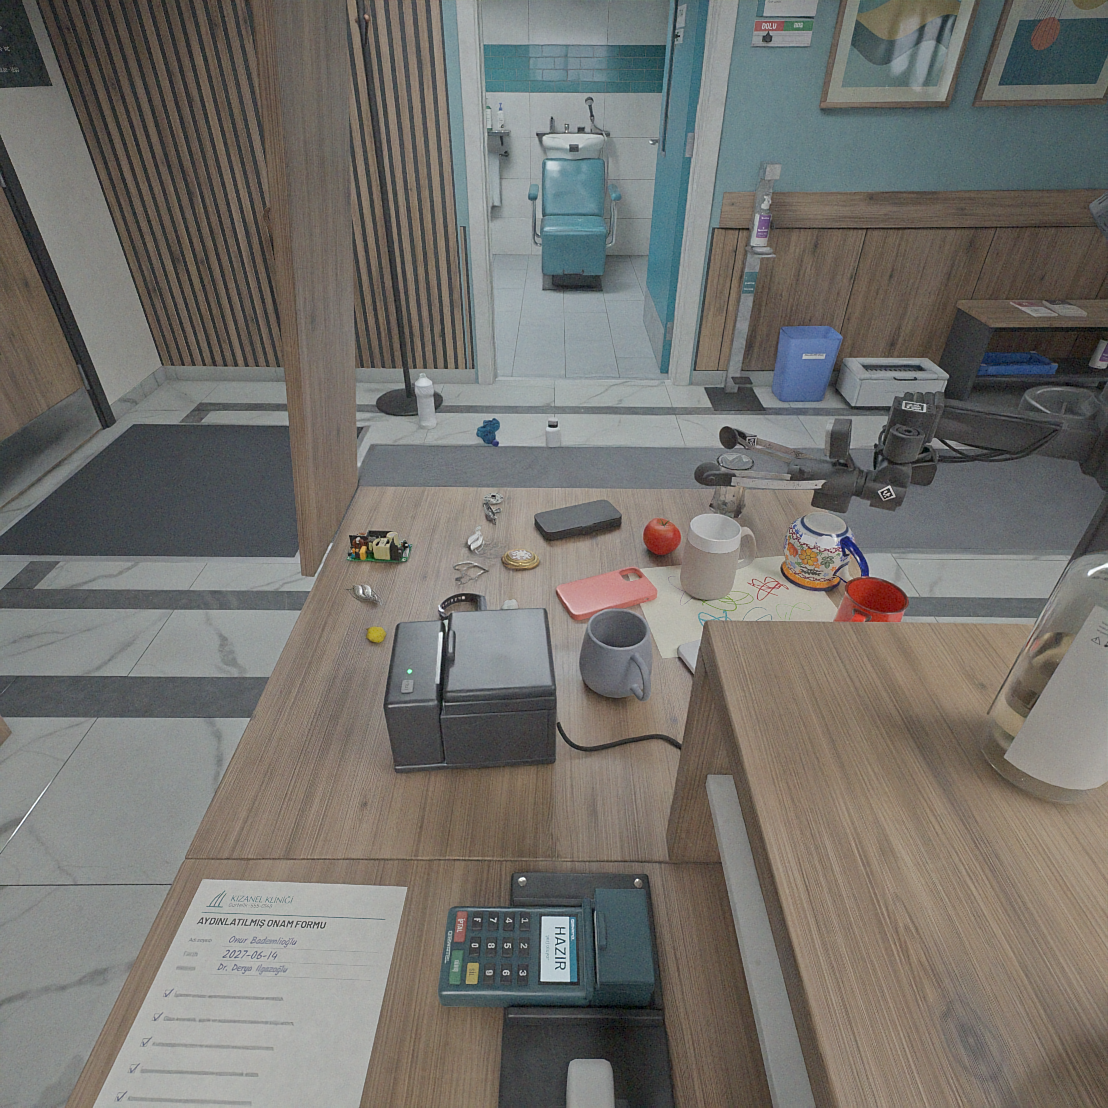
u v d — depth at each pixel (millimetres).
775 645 545
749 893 551
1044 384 3724
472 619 839
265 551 2451
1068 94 2976
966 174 3164
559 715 887
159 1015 612
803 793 435
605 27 5301
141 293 3492
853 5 2807
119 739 1780
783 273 3406
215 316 3552
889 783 442
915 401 999
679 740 856
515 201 5986
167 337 3618
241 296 3499
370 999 621
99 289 3214
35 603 2220
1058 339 3587
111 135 3103
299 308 886
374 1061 584
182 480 2859
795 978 355
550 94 5545
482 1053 588
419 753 790
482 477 2896
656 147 5746
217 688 1923
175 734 1792
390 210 3258
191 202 3257
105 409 3237
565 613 1052
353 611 1054
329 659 969
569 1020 586
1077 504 2735
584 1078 428
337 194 994
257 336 3609
